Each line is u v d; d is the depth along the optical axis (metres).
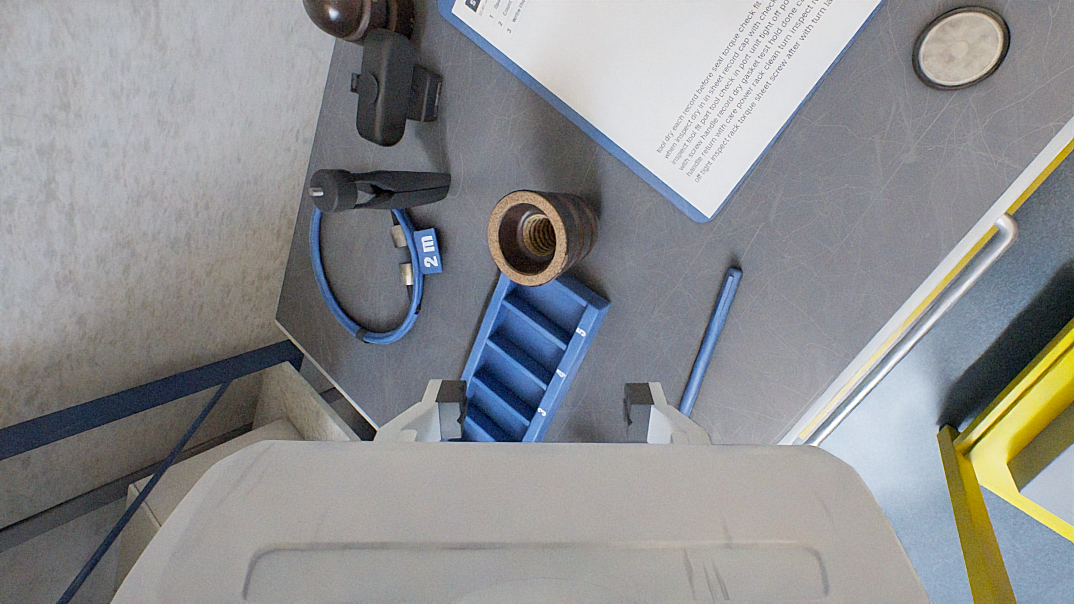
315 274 0.630
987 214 0.304
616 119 0.402
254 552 0.127
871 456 1.248
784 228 0.359
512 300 0.473
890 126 0.317
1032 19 0.276
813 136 0.339
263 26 0.521
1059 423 0.912
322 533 0.133
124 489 0.732
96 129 0.462
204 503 0.136
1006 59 0.284
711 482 0.153
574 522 0.139
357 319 0.623
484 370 0.522
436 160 0.509
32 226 0.467
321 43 0.578
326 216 0.614
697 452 0.165
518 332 0.493
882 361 0.435
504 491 0.147
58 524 0.678
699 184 0.379
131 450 0.706
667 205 0.398
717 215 0.381
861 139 0.326
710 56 0.358
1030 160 0.287
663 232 0.404
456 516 0.139
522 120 0.449
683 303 0.408
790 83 0.336
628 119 0.397
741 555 0.135
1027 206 1.012
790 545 0.137
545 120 0.438
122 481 0.720
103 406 0.576
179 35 0.469
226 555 0.125
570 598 0.106
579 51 0.406
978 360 1.101
